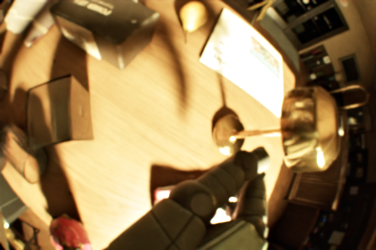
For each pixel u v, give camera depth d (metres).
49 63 0.131
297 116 0.093
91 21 0.107
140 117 0.200
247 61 0.305
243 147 0.275
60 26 0.112
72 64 0.155
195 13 0.208
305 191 1.485
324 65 2.583
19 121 0.094
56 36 0.132
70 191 0.135
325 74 2.771
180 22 0.250
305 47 2.665
